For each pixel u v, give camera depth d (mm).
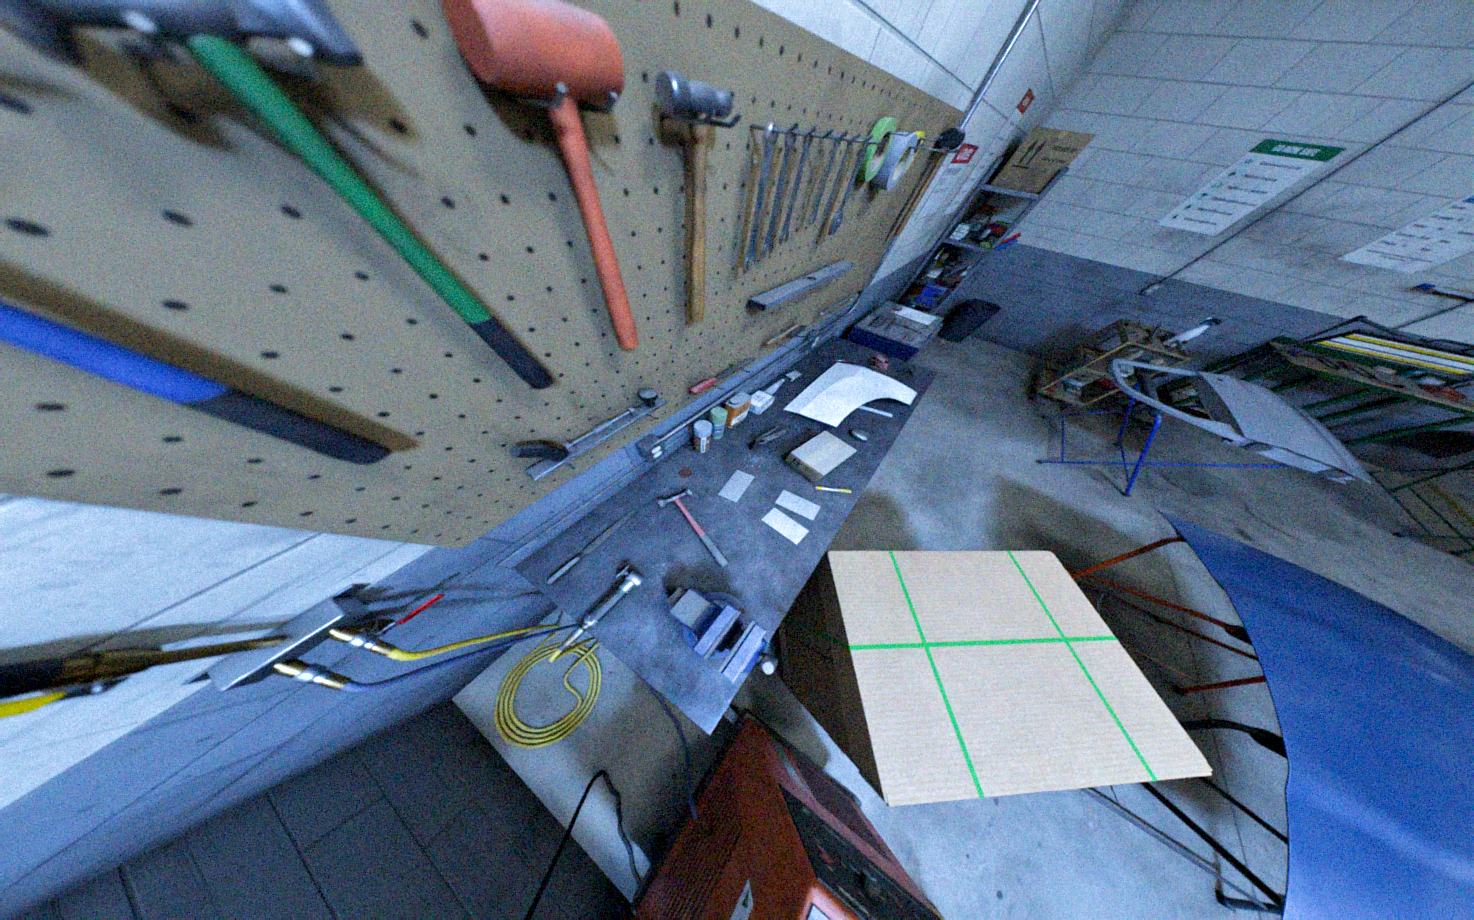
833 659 884
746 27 325
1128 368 2636
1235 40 1895
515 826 911
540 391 452
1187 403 2982
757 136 432
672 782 1091
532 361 358
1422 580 2070
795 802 708
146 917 473
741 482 1050
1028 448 2569
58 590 248
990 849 1065
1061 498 2224
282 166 185
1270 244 2362
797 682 1153
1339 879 609
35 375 173
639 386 639
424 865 716
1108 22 1727
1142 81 2143
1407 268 2152
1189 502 2338
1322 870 616
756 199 518
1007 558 1027
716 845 739
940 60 693
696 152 343
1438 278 2124
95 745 347
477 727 1131
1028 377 3408
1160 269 2740
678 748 1150
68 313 168
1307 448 1577
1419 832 640
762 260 664
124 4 119
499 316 337
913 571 960
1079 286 3099
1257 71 1929
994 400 3014
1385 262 2177
